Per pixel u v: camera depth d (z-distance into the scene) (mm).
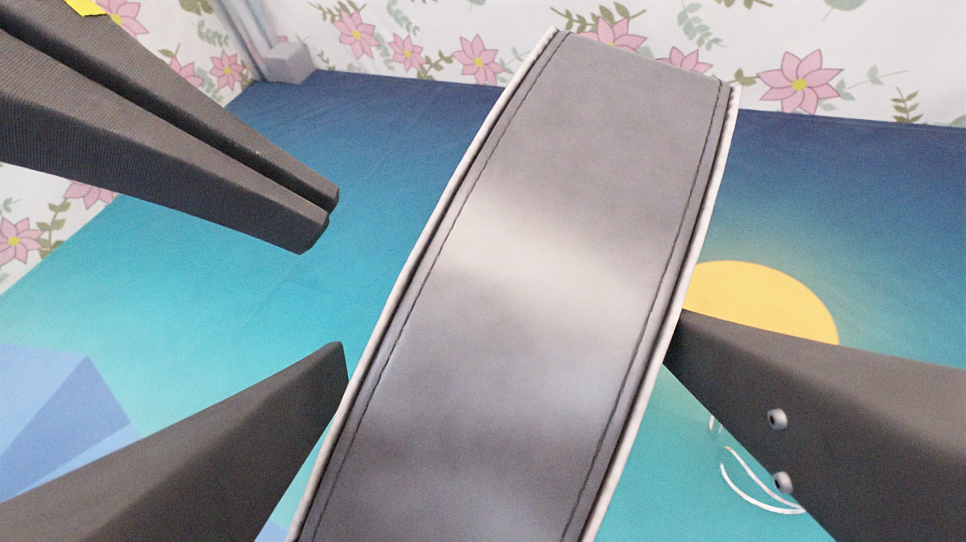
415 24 548
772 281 344
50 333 453
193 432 73
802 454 67
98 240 527
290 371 103
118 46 87
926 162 380
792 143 419
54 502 56
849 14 372
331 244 453
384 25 568
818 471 64
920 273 327
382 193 484
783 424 69
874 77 394
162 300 452
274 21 641
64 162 85
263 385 94
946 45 361
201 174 88
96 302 467
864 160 393
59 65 80
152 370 403
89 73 86
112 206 562
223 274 457
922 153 386
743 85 442
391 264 424
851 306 322
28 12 80
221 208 96
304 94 634
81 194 541
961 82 373
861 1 363
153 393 389
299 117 602
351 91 616
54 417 394
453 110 547
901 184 372
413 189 478
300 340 393
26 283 505
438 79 591
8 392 419
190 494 64
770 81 430
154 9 561
